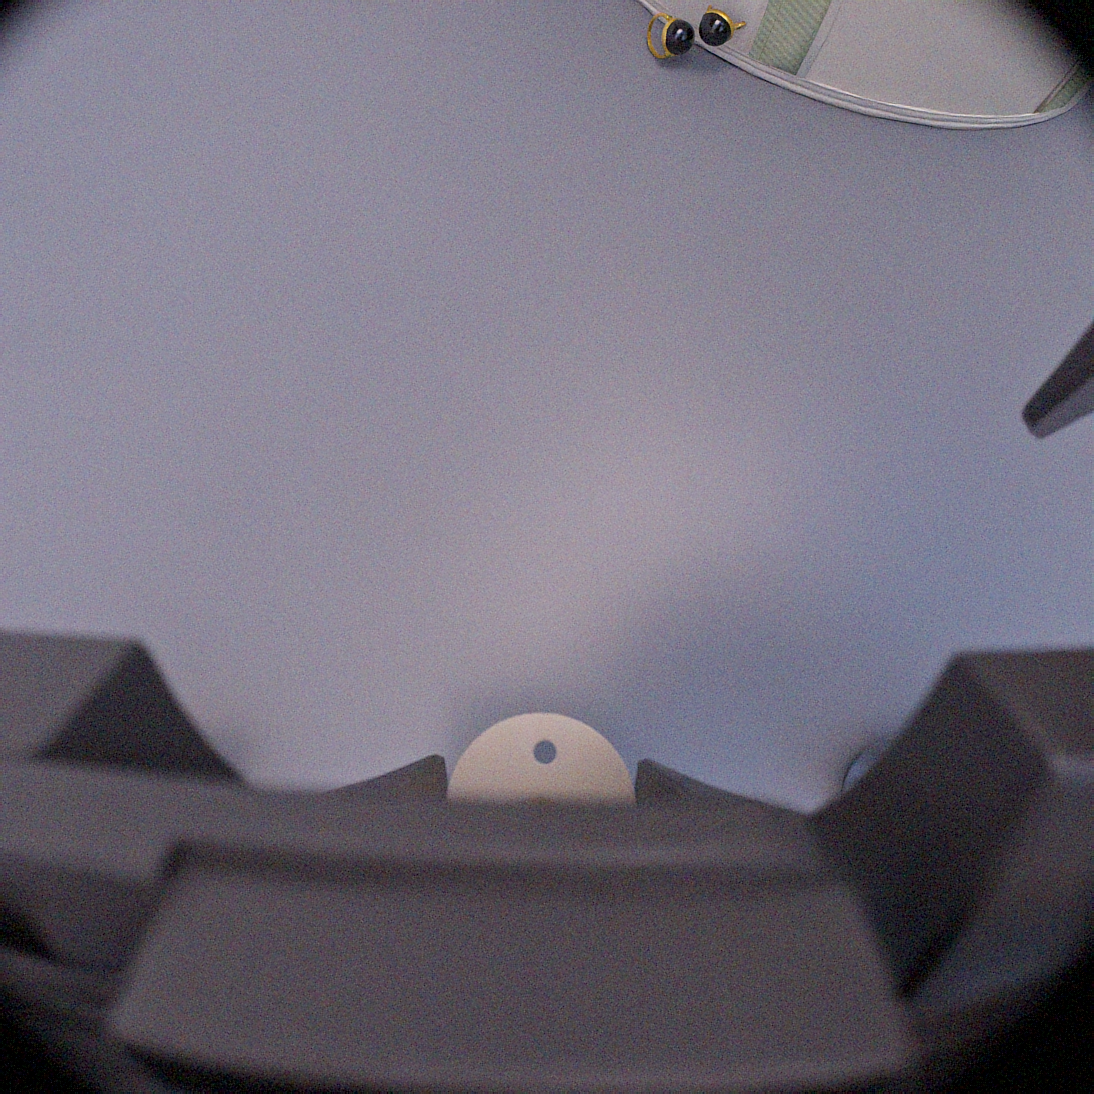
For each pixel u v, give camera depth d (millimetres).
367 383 236
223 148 270
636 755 200
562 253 248
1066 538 212
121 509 227
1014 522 214
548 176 258
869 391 229
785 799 195
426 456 228
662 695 205
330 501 225
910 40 219
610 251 247
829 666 205
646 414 229
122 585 220
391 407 234
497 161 261
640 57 275
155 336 245
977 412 226
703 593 212
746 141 260
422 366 237
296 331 243
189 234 258
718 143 260
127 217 262
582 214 252
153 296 250
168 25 296
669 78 271
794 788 196
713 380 232
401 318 243
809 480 221
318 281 249
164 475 230
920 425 225
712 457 224
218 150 269
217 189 263
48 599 219
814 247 245
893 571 212
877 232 247
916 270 242
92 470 232
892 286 240
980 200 250
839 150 258
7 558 224
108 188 267
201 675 211
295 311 246
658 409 230
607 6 285
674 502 221
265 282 250
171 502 227
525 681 207
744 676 205
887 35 220
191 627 215
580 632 211
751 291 241
